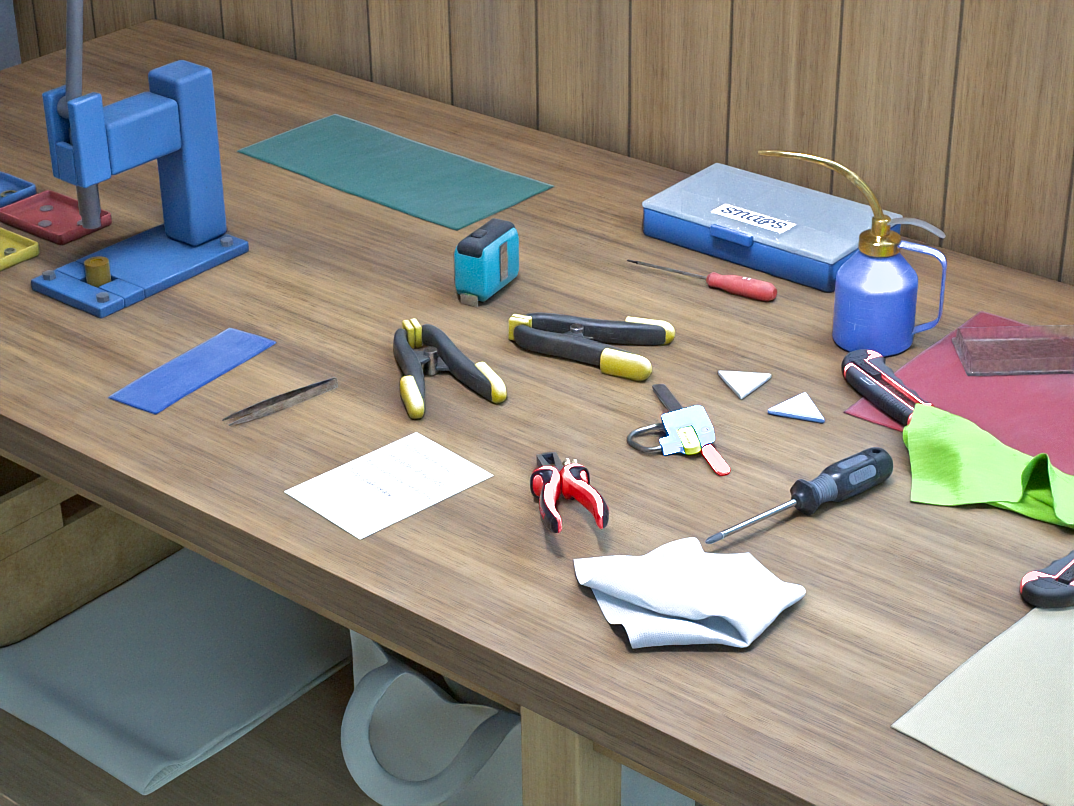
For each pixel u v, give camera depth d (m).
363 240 2.219
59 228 2.248
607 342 1.996
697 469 1.791
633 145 2.434
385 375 1.949
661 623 1.551
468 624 1.590
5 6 3.019
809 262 2.091
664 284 2.115
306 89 2.628
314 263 2.169
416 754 2.206
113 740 2.357
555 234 2.227
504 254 2.075
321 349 1.997
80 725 2.383
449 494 1.757
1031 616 1.589
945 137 2.155
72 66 1.998
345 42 2.682
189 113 2.110
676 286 2.111
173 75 2.097
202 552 1.894
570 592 1.627
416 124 2.517
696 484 1.769
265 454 1.822
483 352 1.988
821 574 1.646
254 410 1.886
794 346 1.992
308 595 1.689
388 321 2.048
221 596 2.643
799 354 1.977
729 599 1.579
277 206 2.302
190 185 2.142
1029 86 2.068
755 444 1.827
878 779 1.423
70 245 2.216
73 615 2.612
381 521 1.720
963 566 1.653
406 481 1.777
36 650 2.543
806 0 2.199
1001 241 2.160
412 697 2.197
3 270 2.163
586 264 2.160
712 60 2.311
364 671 2.226
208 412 1.890
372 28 2.639
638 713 1.491
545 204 2.299
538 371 1.952
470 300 2.073
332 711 2.440
